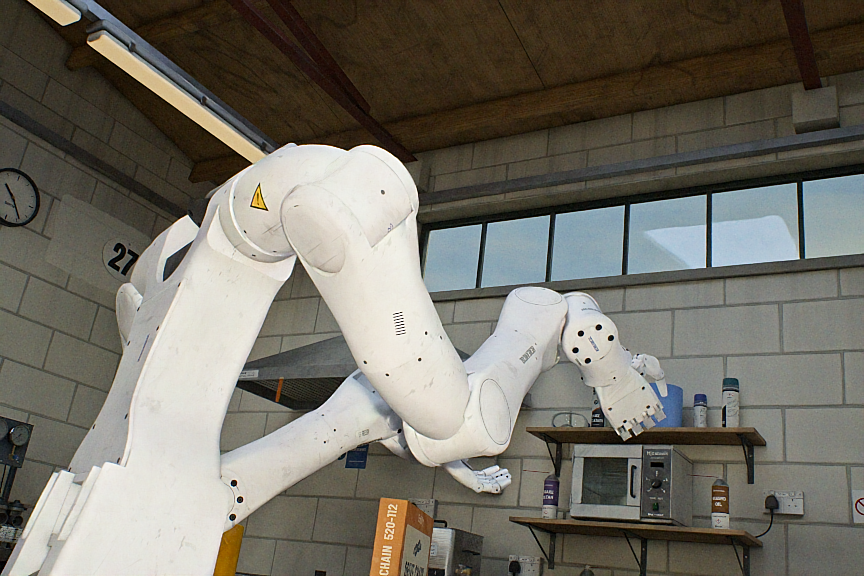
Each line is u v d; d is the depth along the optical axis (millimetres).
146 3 4360
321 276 811
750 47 3786
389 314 799
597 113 4357
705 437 3392
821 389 3377
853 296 3450
